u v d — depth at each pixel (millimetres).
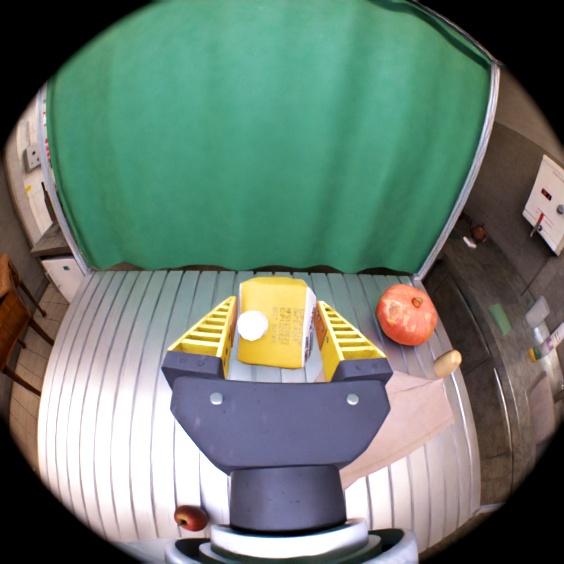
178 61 215
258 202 490
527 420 232
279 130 370
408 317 455
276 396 87
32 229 969
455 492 200
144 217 474
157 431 313
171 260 594
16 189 574
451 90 240
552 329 398
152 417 335
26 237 958
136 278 577
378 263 693
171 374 102
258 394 87
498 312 550
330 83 285
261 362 163
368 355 130
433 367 462
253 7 129
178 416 73
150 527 141
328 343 141
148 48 158
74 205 384
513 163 565
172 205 476
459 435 319
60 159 267
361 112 345
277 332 163
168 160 389
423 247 625
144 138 327
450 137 345
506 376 378
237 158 399
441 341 520
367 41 198
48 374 294
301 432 73
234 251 582
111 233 519
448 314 758
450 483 226
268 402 84
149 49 162
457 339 686
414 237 601
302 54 239
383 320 489
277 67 259
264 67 255
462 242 877
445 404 385
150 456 274
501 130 544
